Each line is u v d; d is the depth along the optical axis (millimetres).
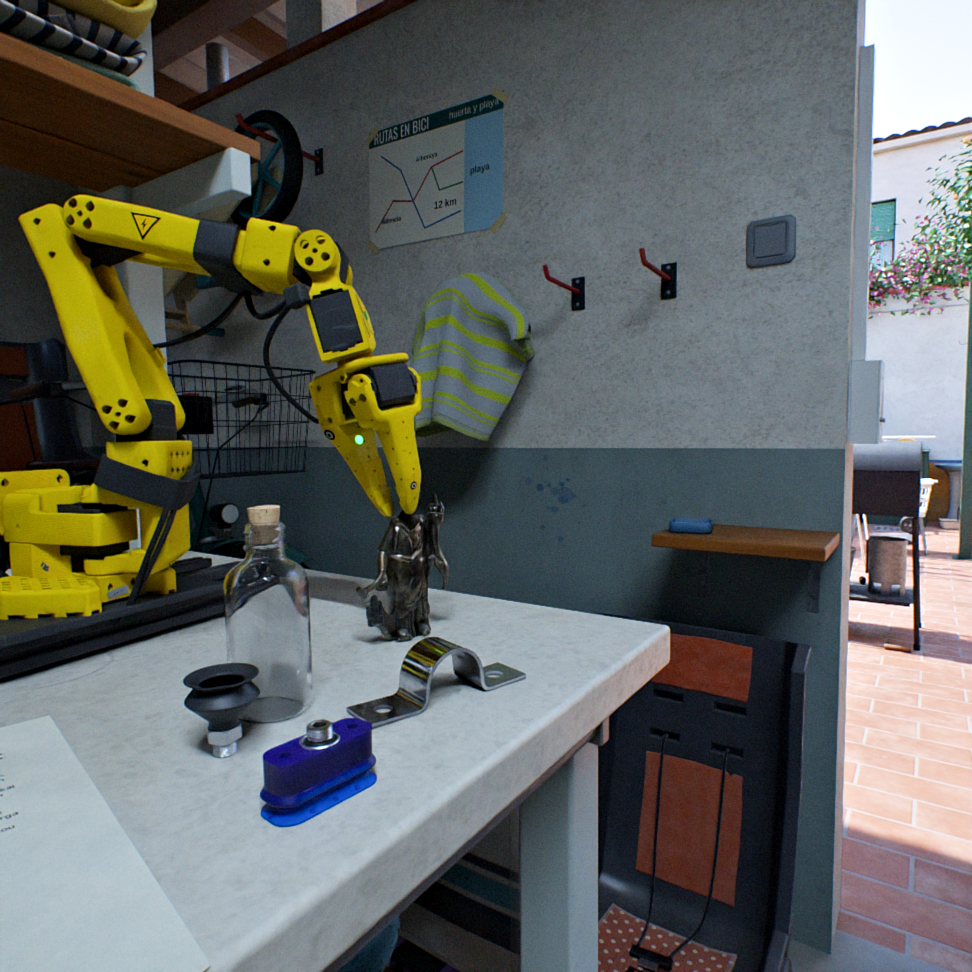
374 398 394
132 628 429
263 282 406
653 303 1344
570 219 1435
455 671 360
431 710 324
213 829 228
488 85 1527
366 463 434
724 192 1253
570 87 1414
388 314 1745
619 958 1076
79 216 379
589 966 486
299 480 1988
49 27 535
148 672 381
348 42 1759
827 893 1235
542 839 469
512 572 1581
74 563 455
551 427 1495
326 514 1931
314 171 1864
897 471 3246
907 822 1650
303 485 1979
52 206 389
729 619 1302
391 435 406
